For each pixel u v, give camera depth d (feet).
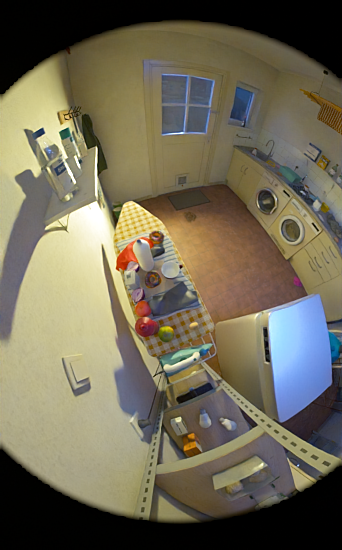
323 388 1.405
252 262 6.183
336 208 3.684
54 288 0.999
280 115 3.359
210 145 5.688
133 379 1.773
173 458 0.934
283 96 2.255
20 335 0.451
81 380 0.765
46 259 0.979
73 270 1.482
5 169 0.359
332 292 4.000
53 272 1.051
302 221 4.610
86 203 1.132
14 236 0.578
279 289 5.701
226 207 7.568
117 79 1.554
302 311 2.142
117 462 0.369
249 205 7.353
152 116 3.520
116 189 6.130
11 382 0.225
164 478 0.350
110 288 2.783
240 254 6.317
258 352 2.129
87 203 1.139
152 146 4.814
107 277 2.847
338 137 1.636
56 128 1.086
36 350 0.529
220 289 5.606
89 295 1.710
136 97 2.545
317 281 4.741
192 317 2.371
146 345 2.145
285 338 1.947
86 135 2.701
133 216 3.219
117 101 2.433
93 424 0.556
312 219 4.086
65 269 1.296
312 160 3.442
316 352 1.786
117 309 2.699
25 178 0.656
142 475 0.362
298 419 2.944
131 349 2.417
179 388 2.803
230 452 0.515
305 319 2.076
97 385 0.949
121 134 3.802
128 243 2.895
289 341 1.921
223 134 5.161
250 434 0.639
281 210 5.461
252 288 5.675
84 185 1.201
